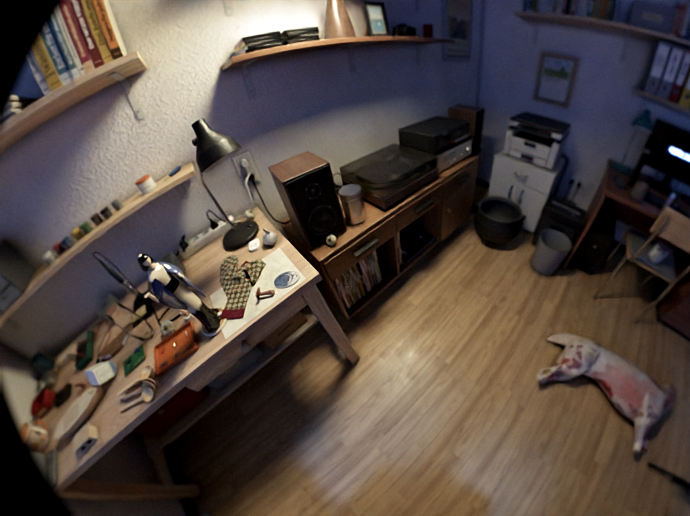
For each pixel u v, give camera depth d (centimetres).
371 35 83.1
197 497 64.0
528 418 95.9
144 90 44.6
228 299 61.7
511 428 93.8
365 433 97.3
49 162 28.2
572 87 133.1
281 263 71.9
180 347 49.5
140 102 45.5
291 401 107.8
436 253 181.3
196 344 50.1
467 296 152.1
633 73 98.0
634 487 58.6
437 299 152.0
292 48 60.6
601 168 152.8
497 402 104.0
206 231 82.6
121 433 30.4
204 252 78.5
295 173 75.5
